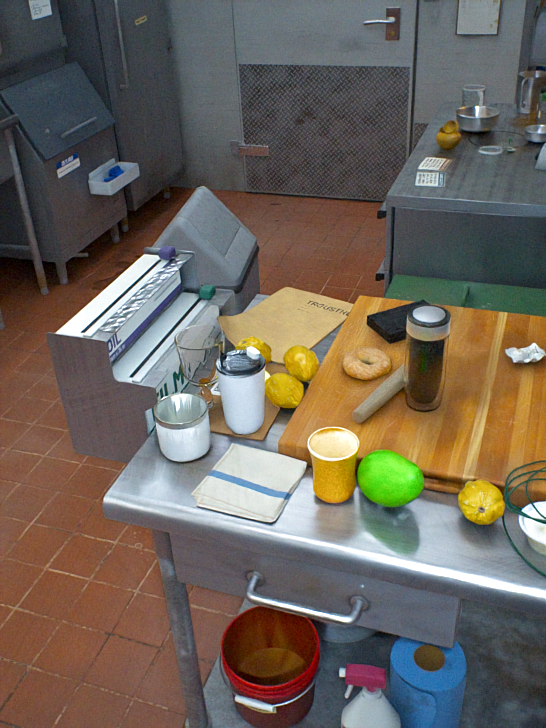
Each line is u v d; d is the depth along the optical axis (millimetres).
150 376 1332
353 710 1451
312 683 1536
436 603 1111
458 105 3301
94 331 1313
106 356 1292
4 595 2249
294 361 1444
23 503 2585
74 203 3887
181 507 1197
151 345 1432
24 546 2414
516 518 1140
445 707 1468
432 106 4389
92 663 2038
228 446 1320
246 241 2679
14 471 2732
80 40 3979
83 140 3894
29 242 3759
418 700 1457
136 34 4178
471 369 1409
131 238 4496
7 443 2875
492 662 1705
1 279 4107
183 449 1268
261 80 4602
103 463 2744
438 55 4235
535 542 1065
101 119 4011
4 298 3910
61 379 1358
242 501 1194
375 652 1742
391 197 2430
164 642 2083
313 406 1336
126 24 4068
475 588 1051
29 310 3783
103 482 2656
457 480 1170
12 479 2695
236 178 5041
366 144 4596
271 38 4453
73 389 1361
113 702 1935
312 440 1173
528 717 1590
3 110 3511
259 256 4189
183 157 4911
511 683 1658
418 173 2577
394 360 1448
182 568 1267
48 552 2387
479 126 2895
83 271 4140
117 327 1316
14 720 1908
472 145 2814
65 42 3935
